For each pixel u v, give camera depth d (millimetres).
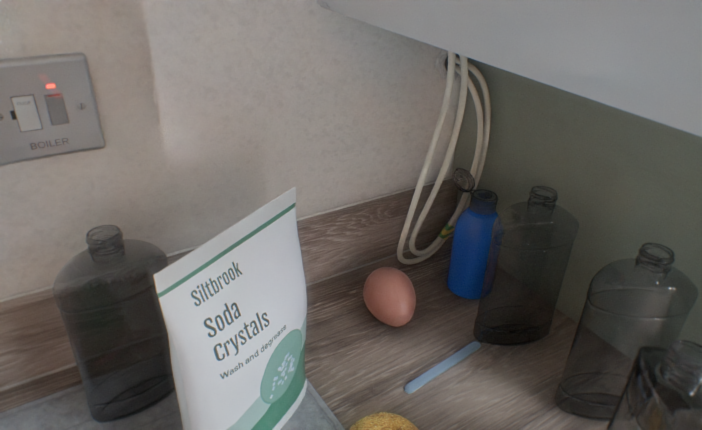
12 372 527
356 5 453
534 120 630
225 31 514
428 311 659
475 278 664
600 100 297
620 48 261
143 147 520
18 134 449
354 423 513
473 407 535
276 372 462
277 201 442
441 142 740
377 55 620
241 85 547
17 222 488
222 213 601
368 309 657
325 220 662
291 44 557
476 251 644
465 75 562
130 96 493
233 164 581
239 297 409
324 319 638
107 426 495
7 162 454
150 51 485
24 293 516
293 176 631
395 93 659
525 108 637
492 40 336
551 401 546
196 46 505
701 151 483
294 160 622
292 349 479
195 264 375
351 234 696
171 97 514
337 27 577
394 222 730
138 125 508
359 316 645
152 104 507
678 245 522
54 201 497
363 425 470
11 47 428
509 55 332
